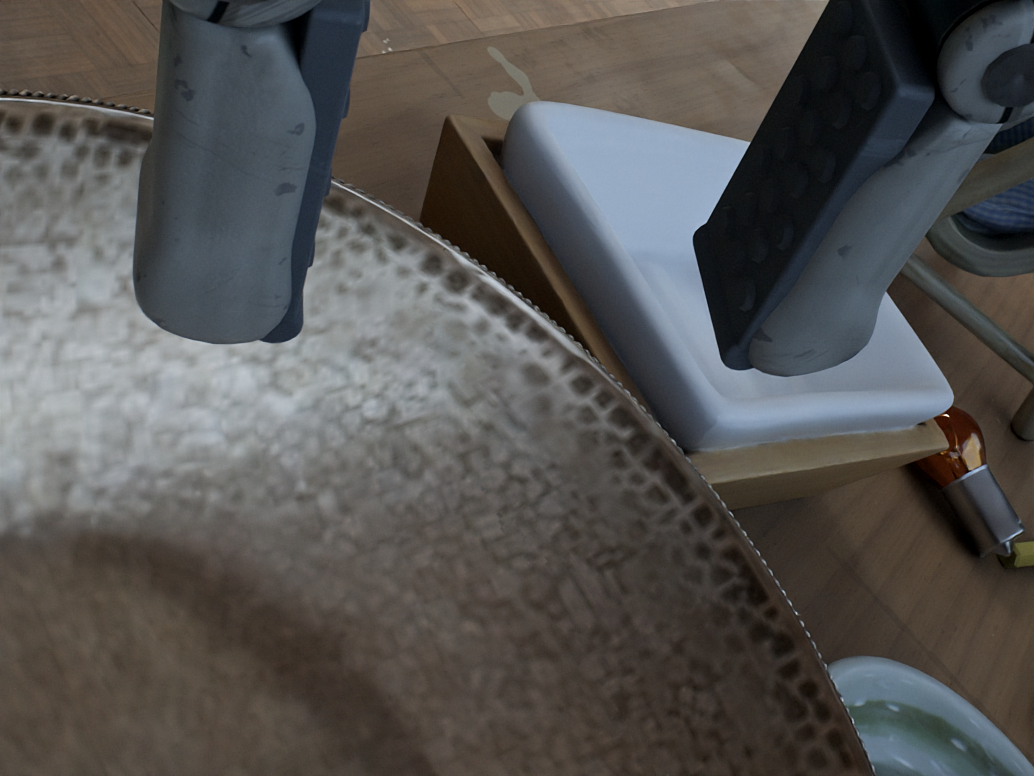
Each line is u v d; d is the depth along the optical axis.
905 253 0.132
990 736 0.336
